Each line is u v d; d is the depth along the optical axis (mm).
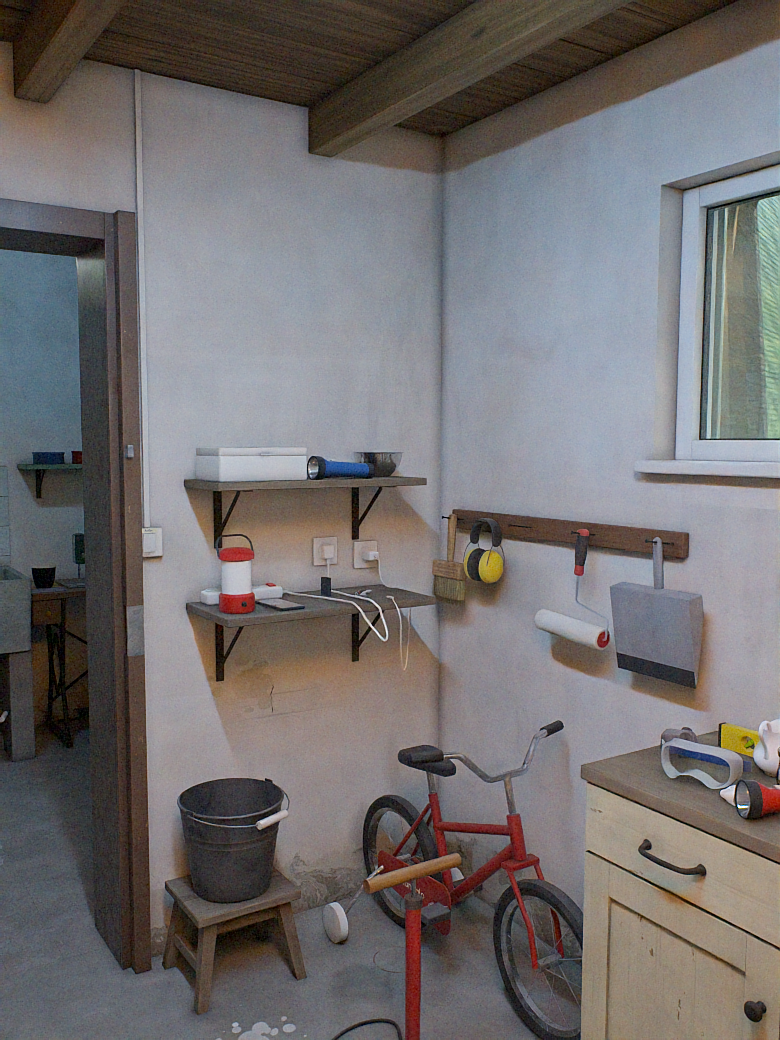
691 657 2159
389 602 2655
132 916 2582
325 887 2969
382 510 2973
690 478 2229
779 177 2077
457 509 2984
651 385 2316
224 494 2678
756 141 2037
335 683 2929
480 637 2944
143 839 2565
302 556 2831
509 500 2794
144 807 2559
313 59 2386
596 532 2464
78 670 4936
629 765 1954
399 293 2944
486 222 2822
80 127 2387
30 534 4750
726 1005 1687
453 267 2971
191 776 2692
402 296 2951
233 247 2634
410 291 2966
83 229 2391
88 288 2570
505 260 2757
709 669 2209
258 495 2736
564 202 2540
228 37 2256
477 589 2945
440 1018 2390
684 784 1846
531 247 2660
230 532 2698
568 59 2379
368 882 1947
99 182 2423
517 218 2704
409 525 3034
